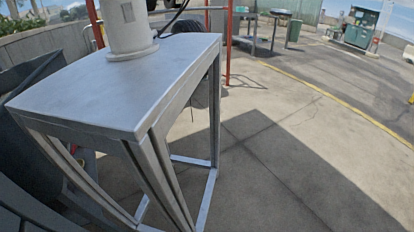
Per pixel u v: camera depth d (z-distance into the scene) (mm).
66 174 307
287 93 1823
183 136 1275
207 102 1651
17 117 189
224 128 1348
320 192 878
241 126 1367
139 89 185
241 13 2623
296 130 1326
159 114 170
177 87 208
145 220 768
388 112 1585
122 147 150
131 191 896
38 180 283
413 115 1553
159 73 221
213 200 876
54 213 203
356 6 3982
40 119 164
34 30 1088
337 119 1449
